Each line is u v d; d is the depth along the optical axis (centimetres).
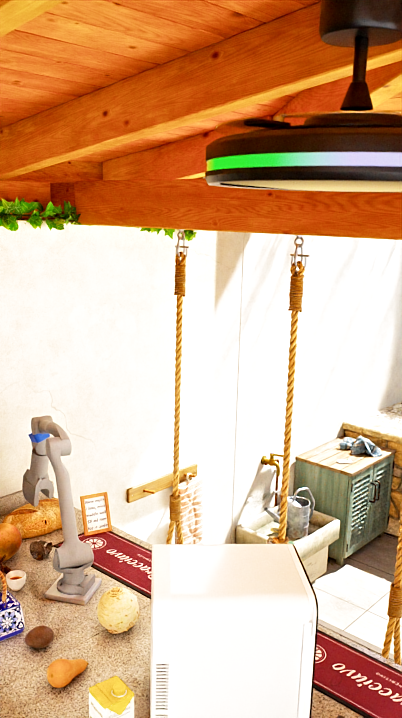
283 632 141.3
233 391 368.7
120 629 190.6
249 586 145.7
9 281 254.1
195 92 184.3
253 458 393.5
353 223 189.4
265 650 142.0
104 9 150.2
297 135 93.7
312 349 422.2
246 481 392.0
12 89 202.8
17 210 248.1
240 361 368.9
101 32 163.6
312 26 158.1
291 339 216.1
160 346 320.4
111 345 297.3
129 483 319.9
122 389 306.6
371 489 424.7
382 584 396.6
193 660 141.7
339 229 192.6
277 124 101.6
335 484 410.0
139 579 221.9
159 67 191.8
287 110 248.2
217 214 221.7
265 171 97.5
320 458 423.6
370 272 461.6
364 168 91.4
